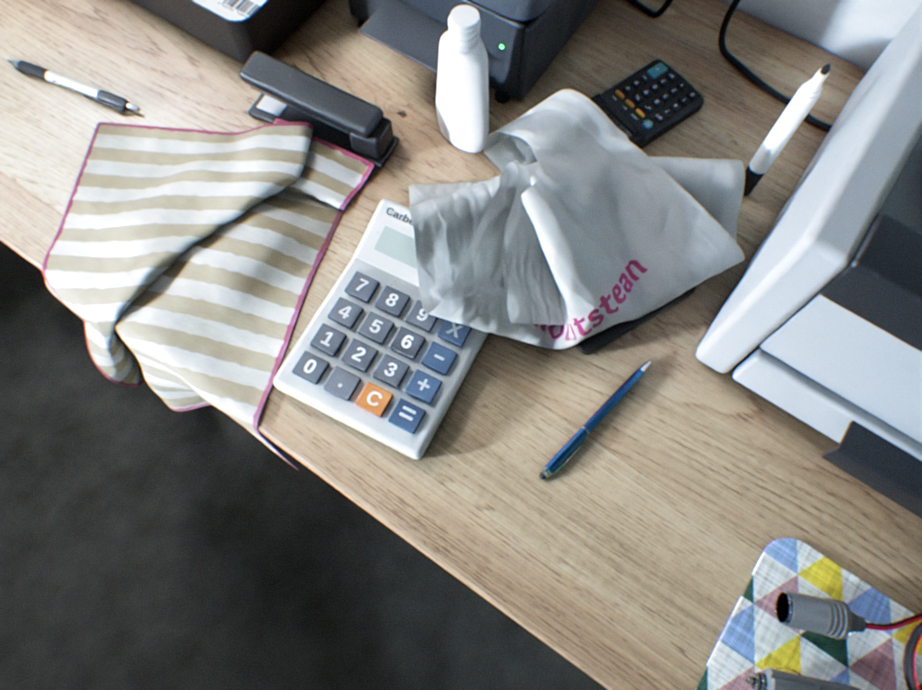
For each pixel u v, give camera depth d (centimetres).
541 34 58.3
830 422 48.9
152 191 58.1
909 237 37.0
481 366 53.8
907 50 44.1
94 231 57.2
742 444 51.9
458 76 53.6
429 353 52.0
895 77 41.9
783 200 60.4
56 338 133.9
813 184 47.6
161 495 122.8
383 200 55.8
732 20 68.6
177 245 54.6
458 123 58.6
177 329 53.9
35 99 62.8
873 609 47.4
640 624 46.8
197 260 55.1
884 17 62.0
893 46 54.3
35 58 64.7
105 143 61.0
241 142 60.5
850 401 47.1
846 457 46.3
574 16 63.7
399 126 62.6
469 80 53.4
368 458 50.8
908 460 46.0
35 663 112.0
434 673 112.8
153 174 59.7
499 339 54.7
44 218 58.0
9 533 119.7
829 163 46.3
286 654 113.4
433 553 48.3
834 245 36.7
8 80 63.6
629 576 48.0
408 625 115.5
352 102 57.8
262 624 115.0
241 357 53.5
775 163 62.0
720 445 51.8
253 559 119.0
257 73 57.7
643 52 66.7
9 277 138.7
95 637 113.7
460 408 52.4
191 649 113.3
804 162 62.1
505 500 49.8
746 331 46.6
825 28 66.0
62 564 118.0
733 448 51.7
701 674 45.7
